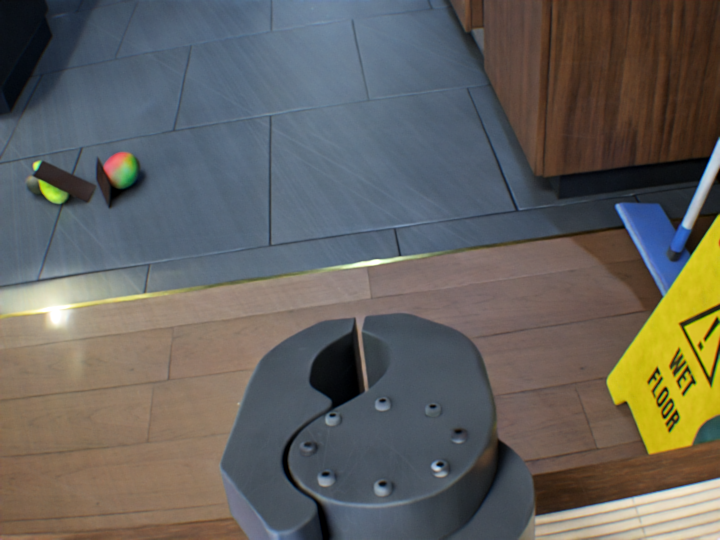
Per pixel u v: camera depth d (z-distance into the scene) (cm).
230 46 256.6
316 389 20.2
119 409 143.2
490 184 183.0
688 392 109.1
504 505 15.2
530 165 170.0
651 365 120.3
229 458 15.8
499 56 183.5
